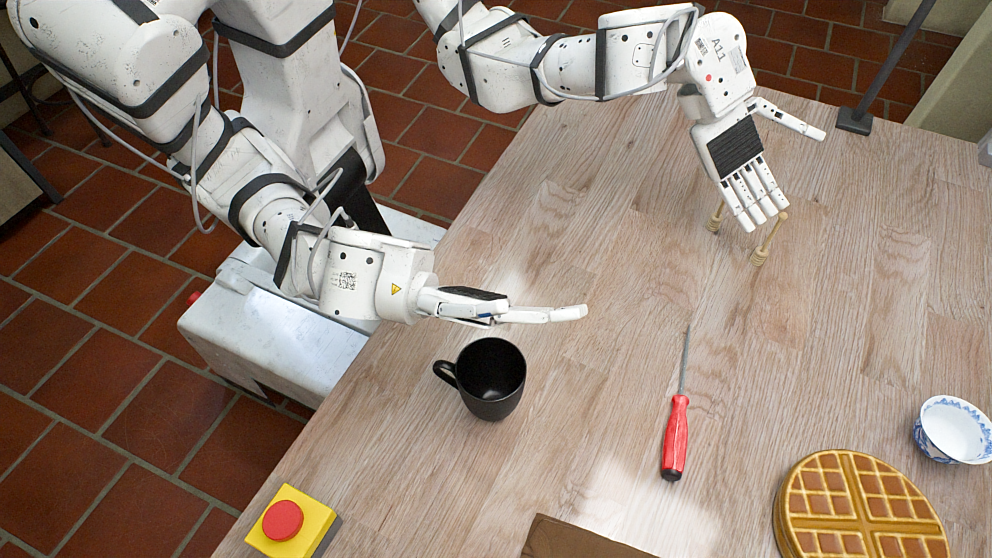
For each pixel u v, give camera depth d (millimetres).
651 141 1055
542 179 997
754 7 2762
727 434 726
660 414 741
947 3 2539
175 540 1351
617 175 1003
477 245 909
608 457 708
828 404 750
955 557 641
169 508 1394
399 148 2163
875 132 1070
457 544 649
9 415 1535
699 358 790
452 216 1960
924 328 818
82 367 1620
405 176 2077
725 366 782
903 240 915
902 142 1054
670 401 752
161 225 1935
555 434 726
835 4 2777
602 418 738
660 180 995
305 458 708
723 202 880
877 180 995
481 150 2157
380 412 743
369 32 2633
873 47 2560
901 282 866
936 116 1744
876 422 735
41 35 539
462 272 877
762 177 790
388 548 647
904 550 610
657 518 666
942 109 1722
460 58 825
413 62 2493
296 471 698
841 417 739
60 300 1755
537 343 804
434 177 2071
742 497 680
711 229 924
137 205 1992
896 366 782
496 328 818
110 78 543
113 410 1543
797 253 899
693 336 810
